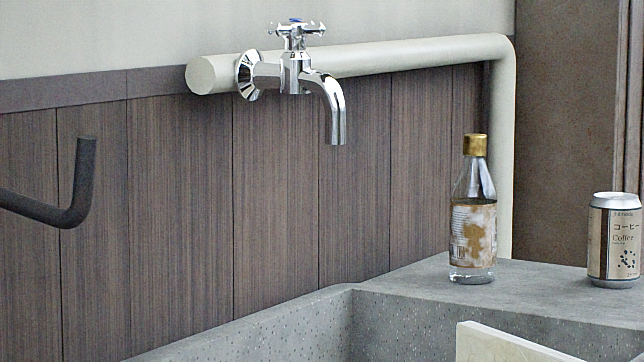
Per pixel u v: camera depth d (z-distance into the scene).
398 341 1.660
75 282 1.319
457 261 1.739
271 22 1.423
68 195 1.301
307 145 1.652
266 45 1.564
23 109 1.238
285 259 1.631
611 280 1.714
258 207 1.574
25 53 1.239
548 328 1.551
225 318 1.536
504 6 2.100
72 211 1.054
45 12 1.257
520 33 2.126
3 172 1.226
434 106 1.925
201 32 1.459
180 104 1.435
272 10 1.568
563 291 1.706
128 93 1.360
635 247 1.714
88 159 1.043
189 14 1.438
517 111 2.146
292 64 1.398
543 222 2.146
